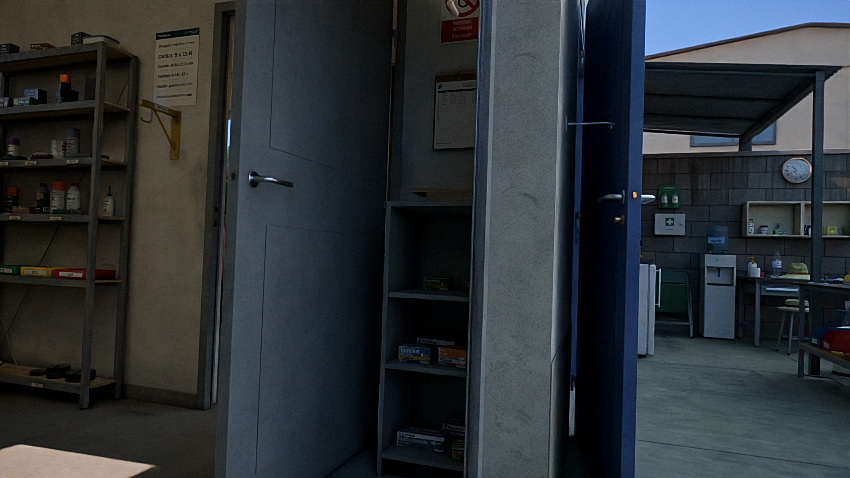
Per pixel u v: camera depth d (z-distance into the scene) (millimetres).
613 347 1710
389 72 2405
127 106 2890
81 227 3043
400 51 2430
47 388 2757
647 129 6697
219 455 1466
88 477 1893
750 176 6362
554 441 1631
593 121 2241
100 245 2990
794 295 5479
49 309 3103
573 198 2474
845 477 2137
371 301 2287
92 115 2971
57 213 2796
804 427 2795
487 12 1582
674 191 6621
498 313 1538
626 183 1608
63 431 2347
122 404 2777
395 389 2112
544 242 1503
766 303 6261
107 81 3018
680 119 6113
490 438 1533
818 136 4210
